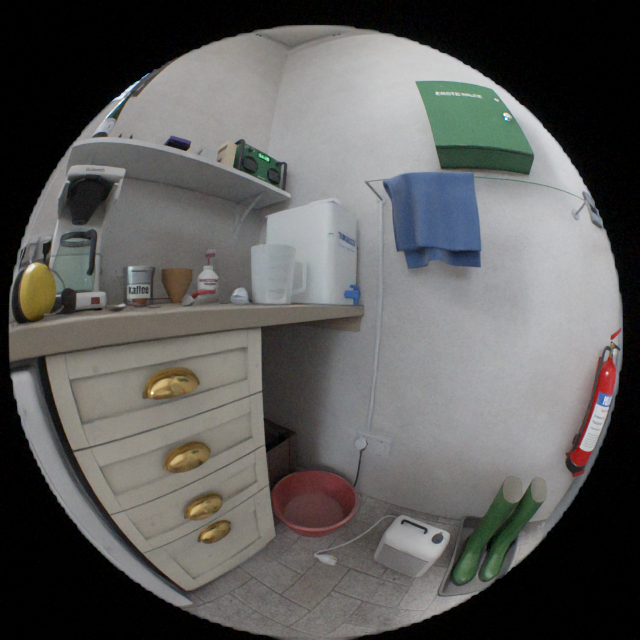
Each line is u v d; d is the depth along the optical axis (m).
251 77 0.762
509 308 0.564
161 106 0.475
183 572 0.261
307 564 0.541
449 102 0.401
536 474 0.472
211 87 0.614
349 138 0.787
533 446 0.503
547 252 0.449
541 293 0.487
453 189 0.477
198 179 0.690
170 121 0.558
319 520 0.772
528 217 0.468
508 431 0.573
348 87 0.720
